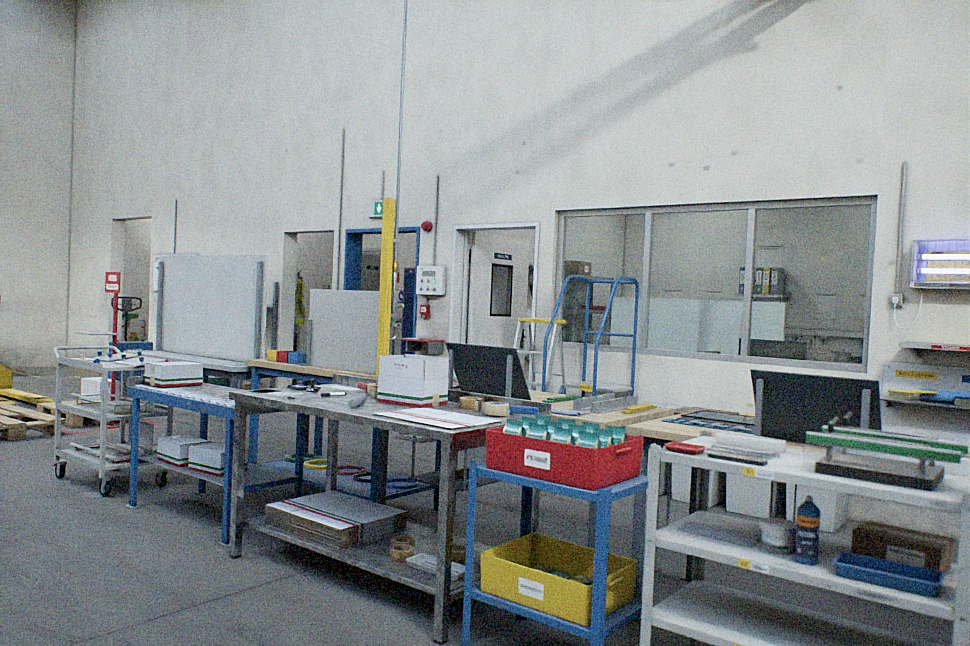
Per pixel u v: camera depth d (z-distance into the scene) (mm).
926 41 4850
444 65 7384
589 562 3028
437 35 7442
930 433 4817
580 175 6431
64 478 5272
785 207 5464
